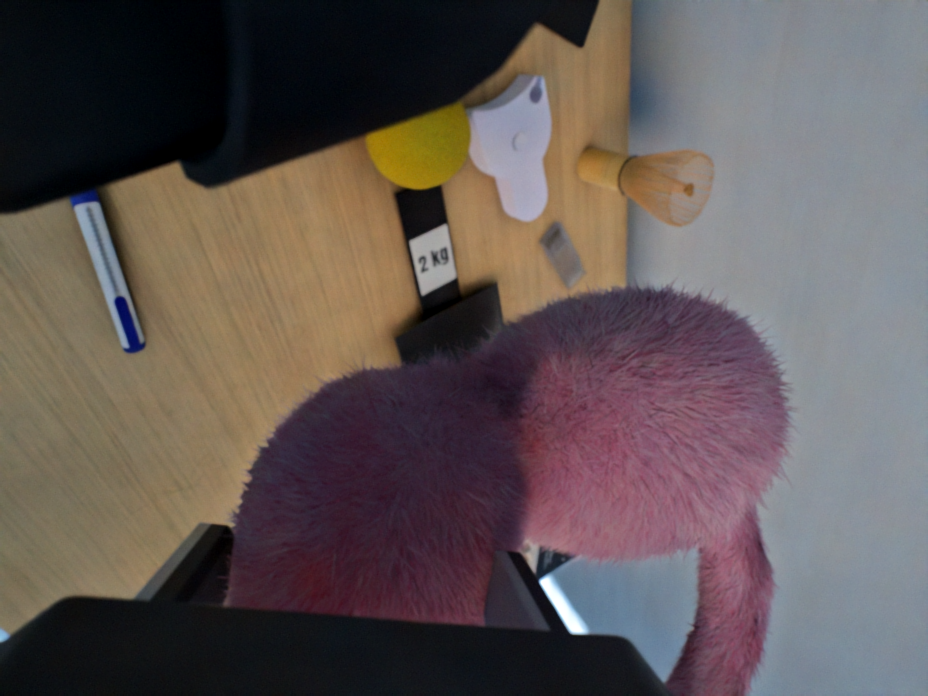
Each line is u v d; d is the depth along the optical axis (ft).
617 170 1.677
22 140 0.243
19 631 0.285
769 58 1.489
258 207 1.261
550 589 4.333
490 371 0.625
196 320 1.277
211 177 0.244
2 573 1.242
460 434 0.516
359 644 0.290
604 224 1.980
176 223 1.174
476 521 0.508
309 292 1.416
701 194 1.643
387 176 1.282
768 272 1.757
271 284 1.349
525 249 1.801
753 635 0.797
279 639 0.284
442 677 0.276
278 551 0.428
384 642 0.294
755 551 0.771
